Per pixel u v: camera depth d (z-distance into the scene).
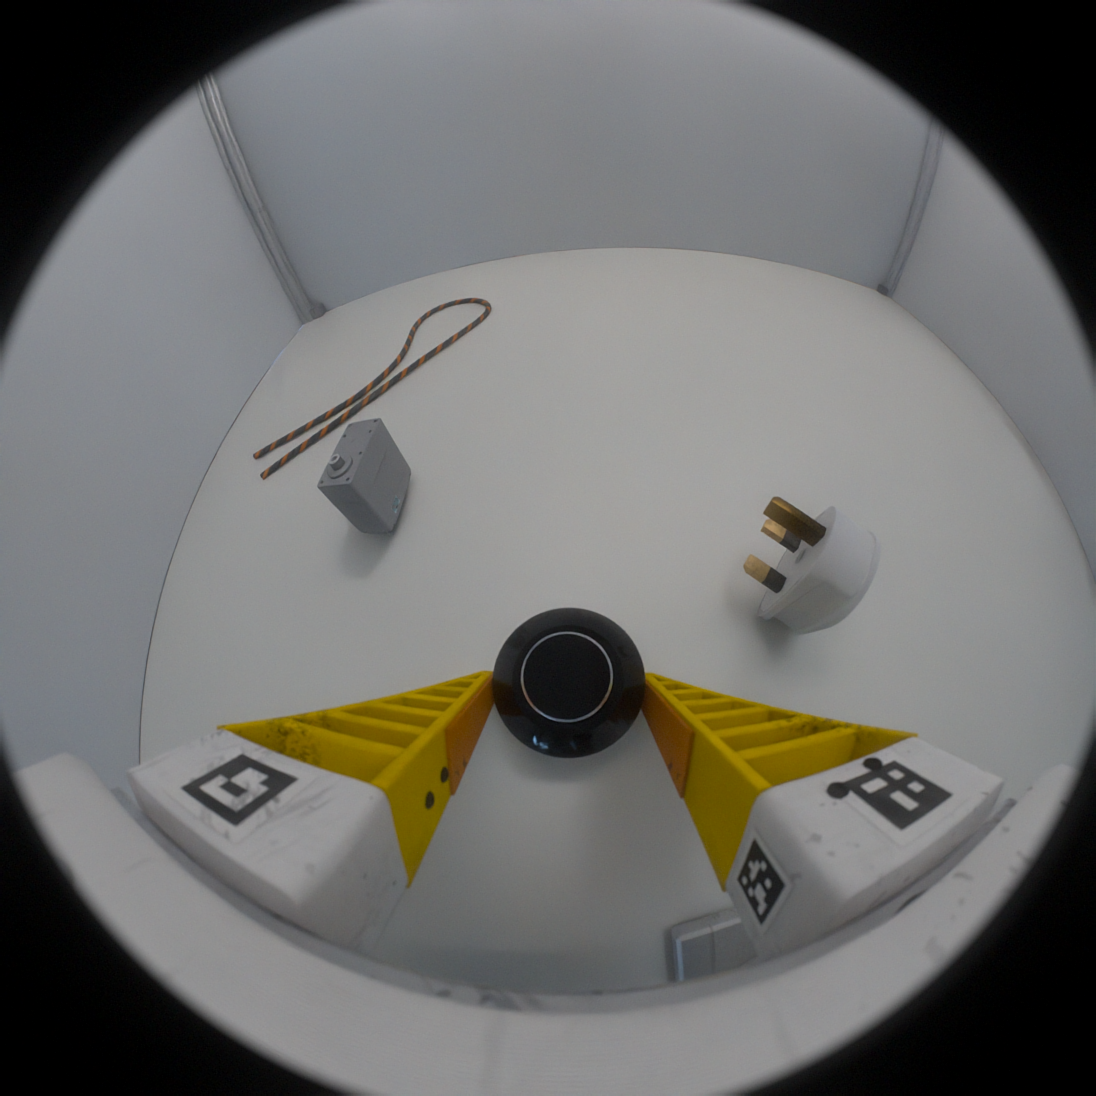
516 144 0.228
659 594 0.135
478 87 0.148
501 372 0.218
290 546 0.167
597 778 0.104
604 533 0.150
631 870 0.085
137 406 0.135
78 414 0.077
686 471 0.163
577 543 0.149
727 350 0.217
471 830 0.098
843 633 0.115
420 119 0.174
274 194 0.195
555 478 0.168
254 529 0.178
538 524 0.156
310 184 0.206
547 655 0.092
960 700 0.082
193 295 0.166
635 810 0.097
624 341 0.227
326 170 0.197
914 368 0.216
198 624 0.148
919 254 0.224
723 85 0.121
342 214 0.261
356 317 0.332
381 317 0.313
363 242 0.307
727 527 0.146
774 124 0.153
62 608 0.069
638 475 0.164
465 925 0.077
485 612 0.138
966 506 0.131
